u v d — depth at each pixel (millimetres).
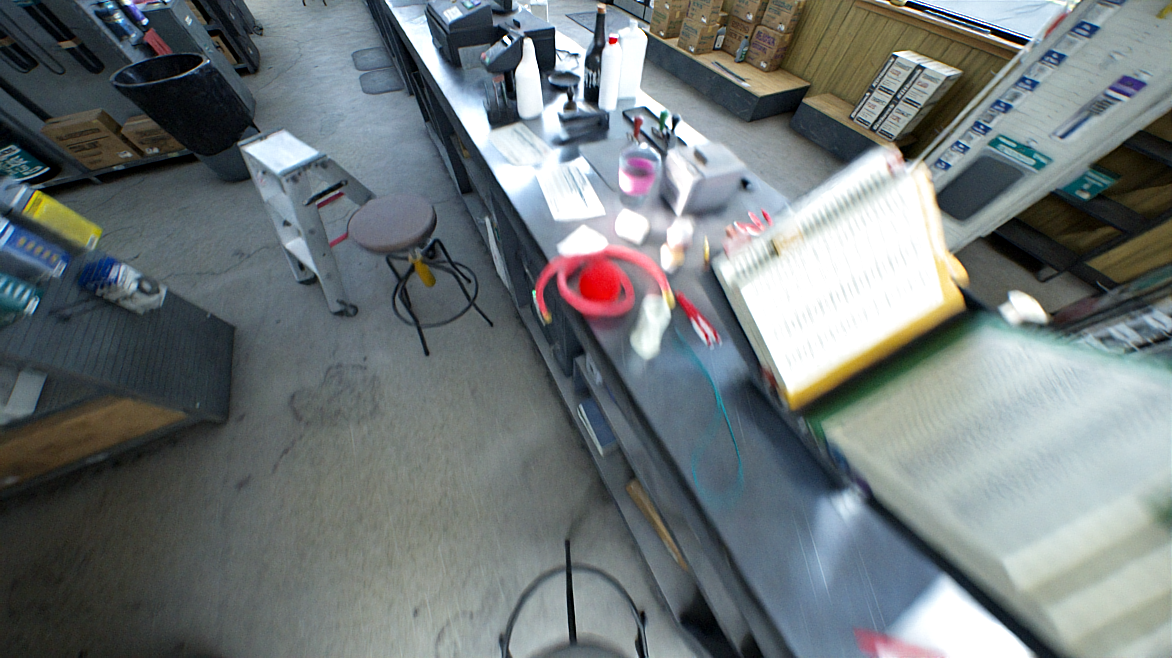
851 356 463
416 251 2078
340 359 1651
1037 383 340
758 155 2826
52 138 2115
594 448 1360
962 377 390
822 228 405
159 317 1341
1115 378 304
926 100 2276
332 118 2990
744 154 2827
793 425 476
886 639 385
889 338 458
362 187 1508
